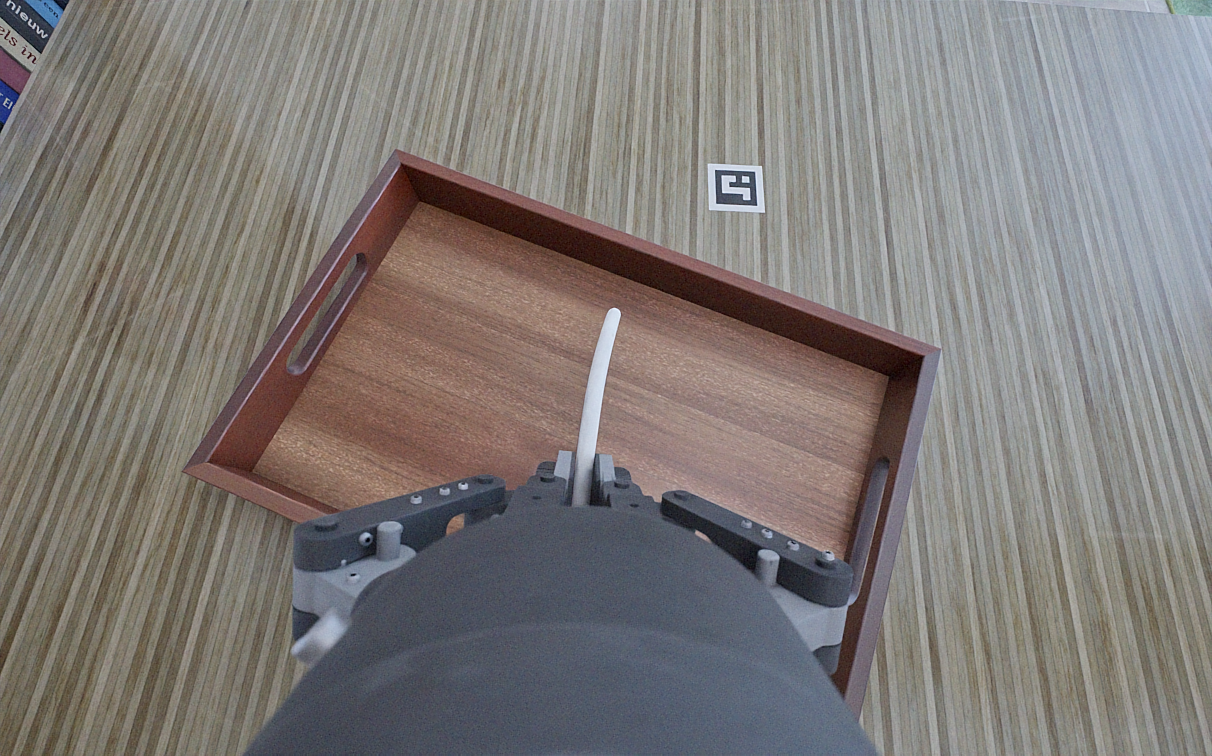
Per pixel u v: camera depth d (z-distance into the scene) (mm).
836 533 338
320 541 107
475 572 55
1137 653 340
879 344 339
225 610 329
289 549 341
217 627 326
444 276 384
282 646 324
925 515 362
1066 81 487
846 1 508
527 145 444
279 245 408
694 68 476
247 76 456
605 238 351
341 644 53
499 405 356
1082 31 507
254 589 333
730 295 355
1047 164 457
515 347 369
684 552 63
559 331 374
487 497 146
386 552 116
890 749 318
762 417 359
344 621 59
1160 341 408
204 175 424
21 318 383
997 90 480
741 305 361
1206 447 384
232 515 346
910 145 458
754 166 445
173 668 319
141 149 430
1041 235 434
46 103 440
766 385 367
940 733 322
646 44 483
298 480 336
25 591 328
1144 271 427
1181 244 436
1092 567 355
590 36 483
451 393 357
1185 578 355
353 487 336
